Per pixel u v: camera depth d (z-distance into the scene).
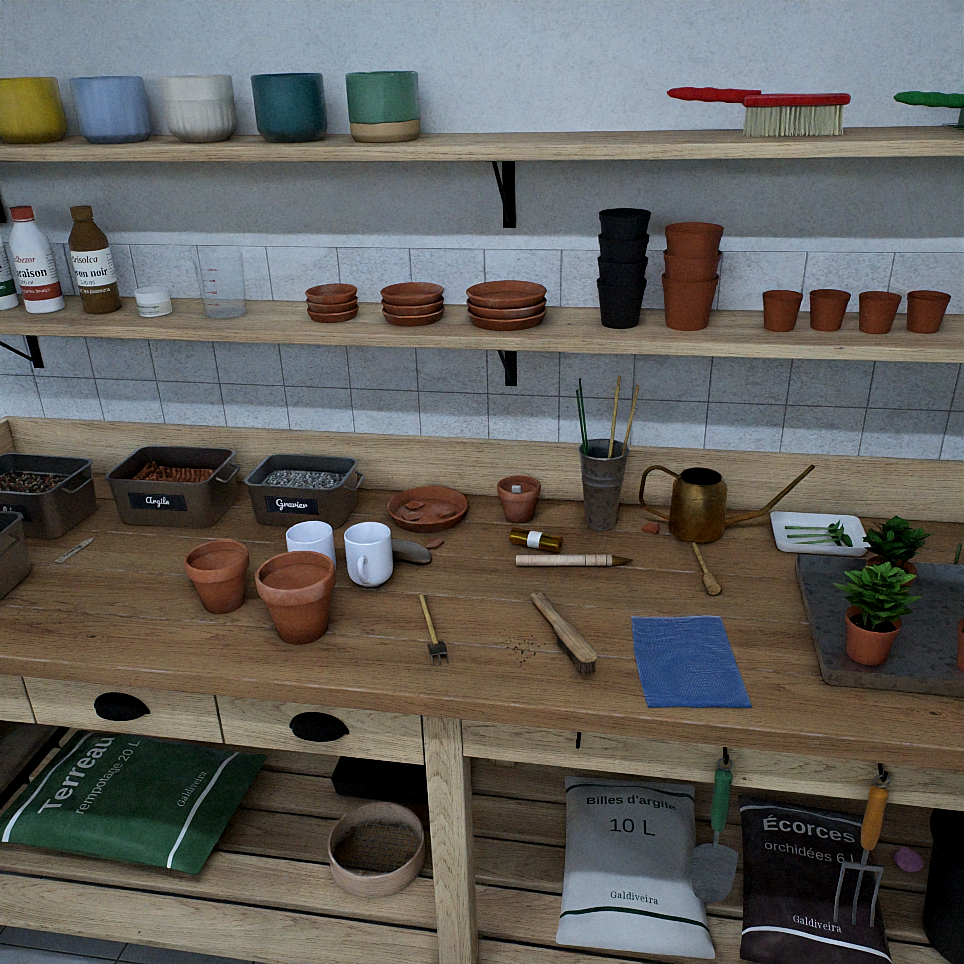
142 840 1.947
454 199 1.725
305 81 1.530
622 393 1.836
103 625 1.571
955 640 1.466
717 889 1.469
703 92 1.450
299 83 1.525
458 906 1.632
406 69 1.638
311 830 2.073
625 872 1.823
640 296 1.611
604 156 1.438
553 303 1.778
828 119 1.438
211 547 1.621
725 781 1.353
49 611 1.615
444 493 1.952
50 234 1.905
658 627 1.518
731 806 2.105
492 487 1.962
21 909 1.909
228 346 1.945
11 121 1.629
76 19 1.701
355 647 1.494
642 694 1.369
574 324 1.664
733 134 1.506
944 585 1.609
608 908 1.764
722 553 1.732
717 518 1.752
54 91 1.655
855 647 1.410
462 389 1.894
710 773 1.397
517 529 1.770
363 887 1.893
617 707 1.344
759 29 1.515
